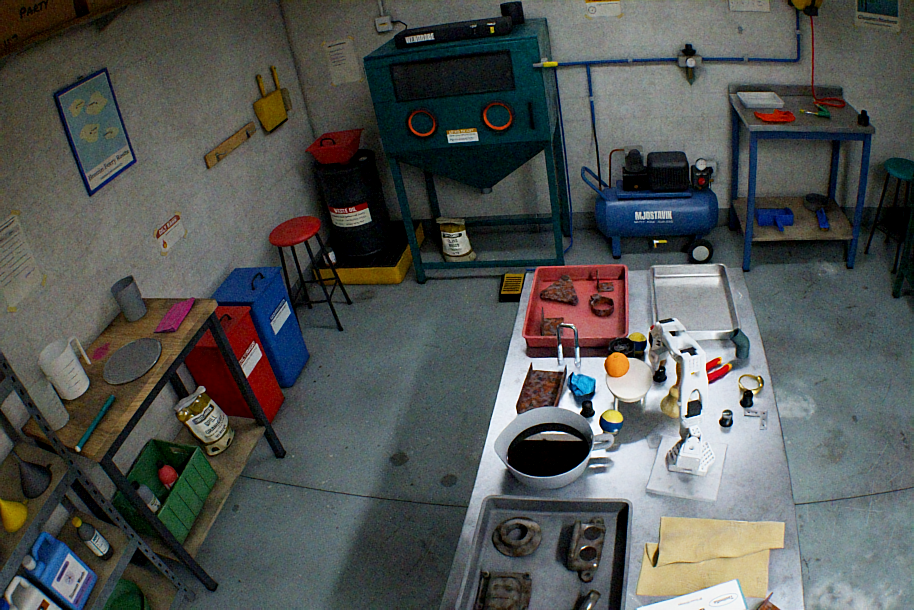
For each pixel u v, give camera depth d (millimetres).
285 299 2987
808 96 2956
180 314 2096
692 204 3195
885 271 2848
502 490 1243
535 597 996
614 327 1633
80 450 1523
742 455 1169
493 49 2746
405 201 3374
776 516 1009
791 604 829
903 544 1508
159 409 2438
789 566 901
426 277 3718
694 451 1119
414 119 3047
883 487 1756
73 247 1986
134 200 2335
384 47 3088
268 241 3404
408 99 2986
